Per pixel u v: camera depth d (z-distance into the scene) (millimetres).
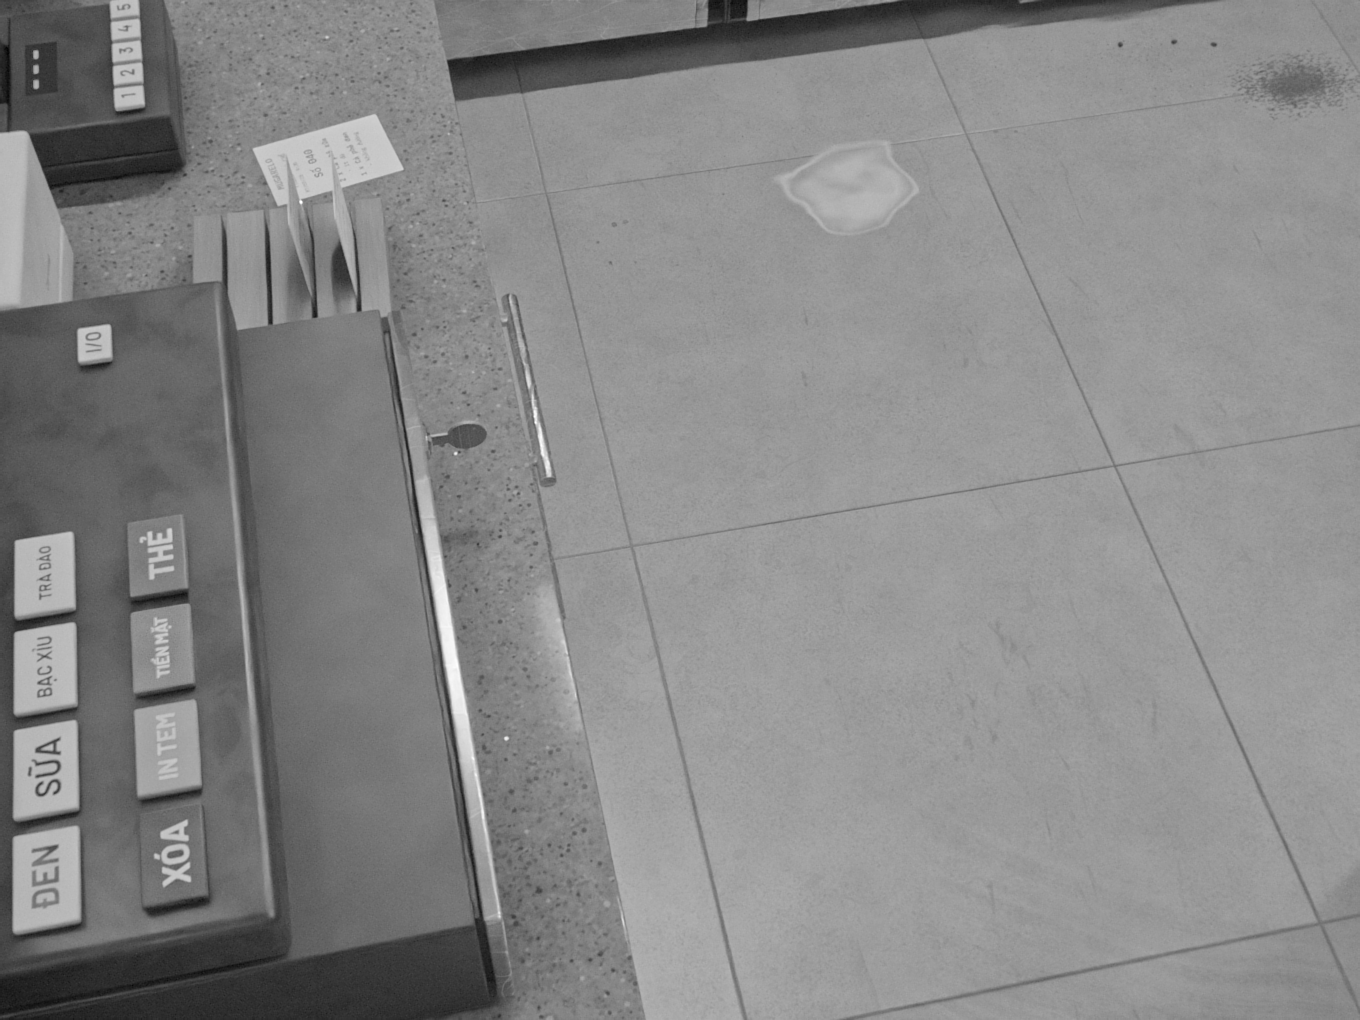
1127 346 2265
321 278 1063
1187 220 2397
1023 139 2488
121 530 818
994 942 1798
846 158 2463
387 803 784
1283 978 1778
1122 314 2297
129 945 703
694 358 2249
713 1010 1755
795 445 2168
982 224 2390
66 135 1113
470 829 779
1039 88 2550
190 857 717
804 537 2088
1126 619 2025
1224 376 2237
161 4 1179
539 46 2462
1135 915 1816
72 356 879
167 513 824
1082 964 1785
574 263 2343
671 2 2447
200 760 749
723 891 1828
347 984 773
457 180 1155
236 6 1255
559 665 942
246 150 1170
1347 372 2242
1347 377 2237
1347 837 1869
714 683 1972
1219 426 2190
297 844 773
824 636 2008
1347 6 2661
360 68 1218
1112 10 2653
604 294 2311
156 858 716
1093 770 1912
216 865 721
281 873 735
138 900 712
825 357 2251
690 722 1943
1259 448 2170
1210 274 2339
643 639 2005
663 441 2170
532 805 894
